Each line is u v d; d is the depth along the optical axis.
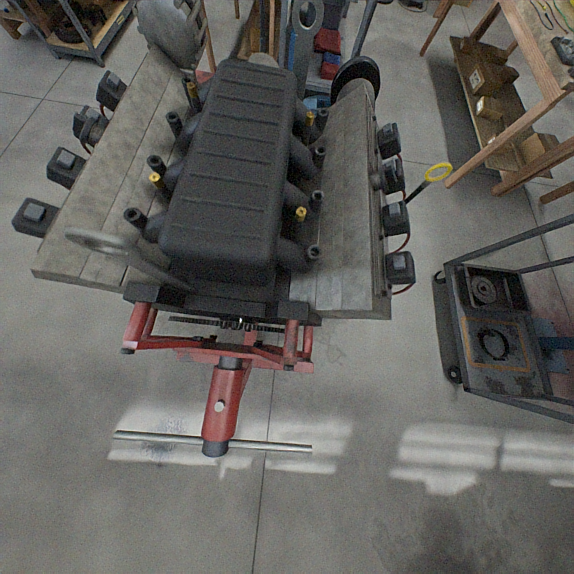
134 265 0.244
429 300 1.507
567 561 1.100
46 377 1.129
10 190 1.454
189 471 1.062
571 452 1.275
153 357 1.211
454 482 1.163
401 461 1.170
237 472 1.080
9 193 1.446
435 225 1.734
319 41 2.064
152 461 1.060
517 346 1.298
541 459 1.245
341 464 1.137
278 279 0.411
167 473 1.051
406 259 0.338
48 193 1.475
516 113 2.001
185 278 0.395
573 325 1.561
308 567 0.992
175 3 0.361
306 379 1.256
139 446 1.074
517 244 1.758
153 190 0.373
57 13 1.919
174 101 0.428
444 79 2.447
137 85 0.374
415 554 1.047
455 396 1.312
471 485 1.167
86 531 0.956
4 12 1.810
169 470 1.056
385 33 2.648
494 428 1.274
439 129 2.142
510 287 1.400
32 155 1.561
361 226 0.328
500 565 1.067
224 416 0.458
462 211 1.814
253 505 1.045
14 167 1.514
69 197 0.285
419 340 1.404
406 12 2.886
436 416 1.263
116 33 2.114
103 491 1.006
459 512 1.121
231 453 1.103
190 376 1.199
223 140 0.312
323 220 0.387
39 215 0.300
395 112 2.158
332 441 1.167
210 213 0.270
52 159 0.329
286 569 0.983
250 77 0.365
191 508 1.018
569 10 1.334
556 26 1.236
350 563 1.012
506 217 1.844
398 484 1.134
